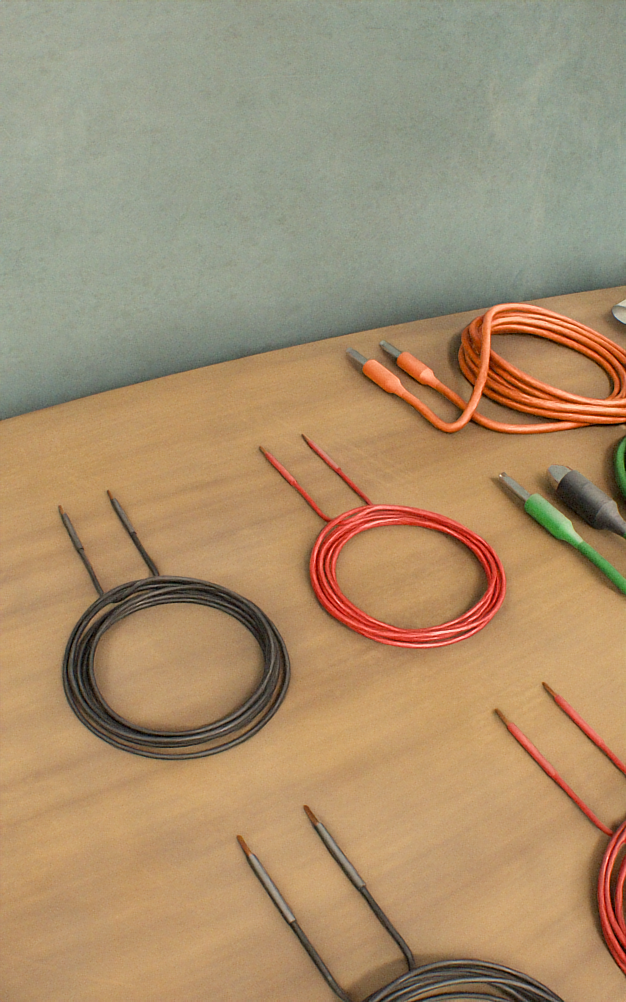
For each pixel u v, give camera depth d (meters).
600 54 0.543
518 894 0.250
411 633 0.334
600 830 0.270
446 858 0.262
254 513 0.407
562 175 0.608
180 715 0.306
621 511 0.426
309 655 0.335
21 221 0.413
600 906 0.239
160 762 0.288
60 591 0.355
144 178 0.437
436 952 0.232
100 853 0.255
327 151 0.489
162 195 0.451
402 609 0.360
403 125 0.504
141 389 0.496
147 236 0.463
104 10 0.356
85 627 0.330
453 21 0.465
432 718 0.312
